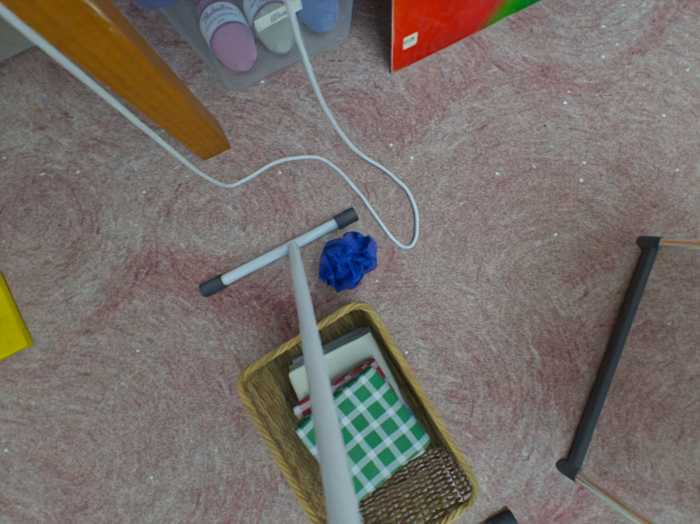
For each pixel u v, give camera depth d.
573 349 0.540
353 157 0.561
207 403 0.532
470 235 0.553
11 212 0.553
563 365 0.538
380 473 0.424
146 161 0.560
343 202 0.556
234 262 0.548
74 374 0.534
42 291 0.543
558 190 0.559
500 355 0.539
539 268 0.549
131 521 0.518
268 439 0.405
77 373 0.534
